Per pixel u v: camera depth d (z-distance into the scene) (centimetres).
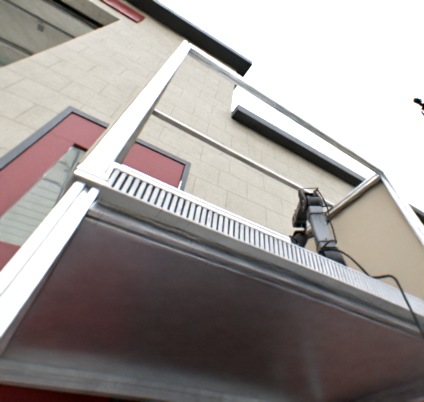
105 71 238.0
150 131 214.1
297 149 342.7
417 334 67.0
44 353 78.5
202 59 118.5
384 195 152.4
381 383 100.4
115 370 88.1
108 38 284.7
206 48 440.5
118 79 240.6
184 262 55.5
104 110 201.0
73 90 197.4
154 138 210.8
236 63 455.5
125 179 43.2
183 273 57.8
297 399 110.4
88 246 51.8
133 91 240.5
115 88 228.4
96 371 87.8
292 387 102.2
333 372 94.0
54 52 216.7
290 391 104.8
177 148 218.2
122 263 55.2
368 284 61.5
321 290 56.3
